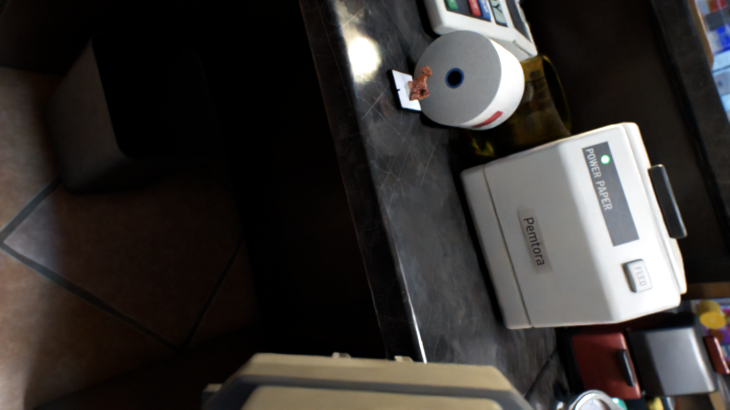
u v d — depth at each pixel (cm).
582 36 72.1
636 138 35.0
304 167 113.3
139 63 89.1
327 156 108.2
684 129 64.9
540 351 42.3
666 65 60.5
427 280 29.0
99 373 88.4
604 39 70.3
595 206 31.0
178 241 109.1
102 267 93.9
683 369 42.3
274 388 13.8
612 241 30.8
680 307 188.0
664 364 42.5
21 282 82.4
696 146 53.7
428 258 29.9
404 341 27.0
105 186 91.3
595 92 71.5
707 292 51.5
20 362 79.5
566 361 46.4
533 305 33.9
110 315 92.7
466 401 13.3
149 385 73.3
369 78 30.0
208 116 91.1
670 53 50.2
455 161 38.0
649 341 43.0
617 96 69.7
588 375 45.0
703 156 49.1
